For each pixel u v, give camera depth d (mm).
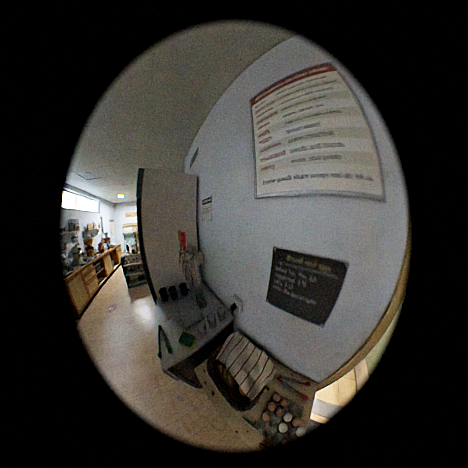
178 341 299
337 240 154
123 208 2269
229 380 211
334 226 159
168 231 666
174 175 631
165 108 374
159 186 546
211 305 647
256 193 351
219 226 598
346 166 94
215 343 431
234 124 392
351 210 111
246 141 355
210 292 798
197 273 577
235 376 236
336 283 149
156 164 1262
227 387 184
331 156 122
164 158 1204
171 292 590
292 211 262
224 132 470
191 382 247
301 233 245
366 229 74
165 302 556
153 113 342
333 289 154
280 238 305
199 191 835
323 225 187
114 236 1872
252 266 418
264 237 357
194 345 323
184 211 767
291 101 141
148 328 699
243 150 378
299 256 251
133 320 634
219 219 590
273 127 235
